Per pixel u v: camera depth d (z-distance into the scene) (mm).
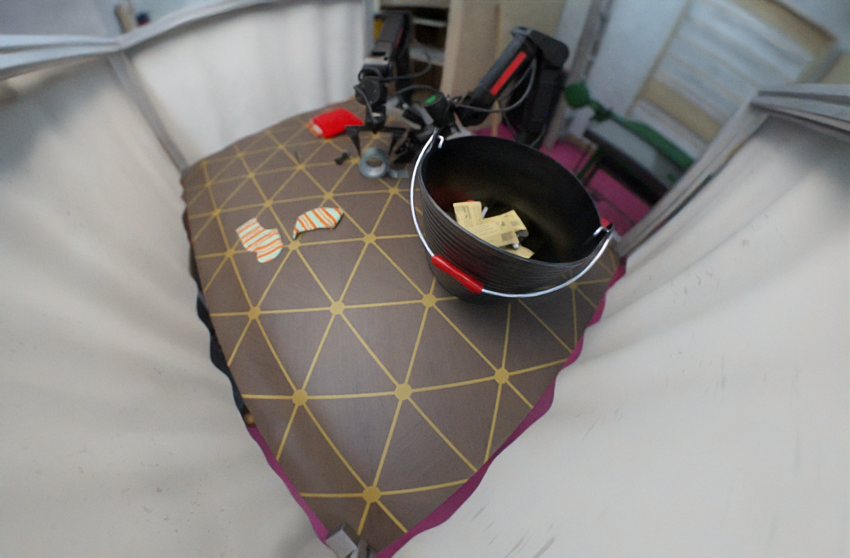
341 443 342
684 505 64
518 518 184
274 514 220
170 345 288
